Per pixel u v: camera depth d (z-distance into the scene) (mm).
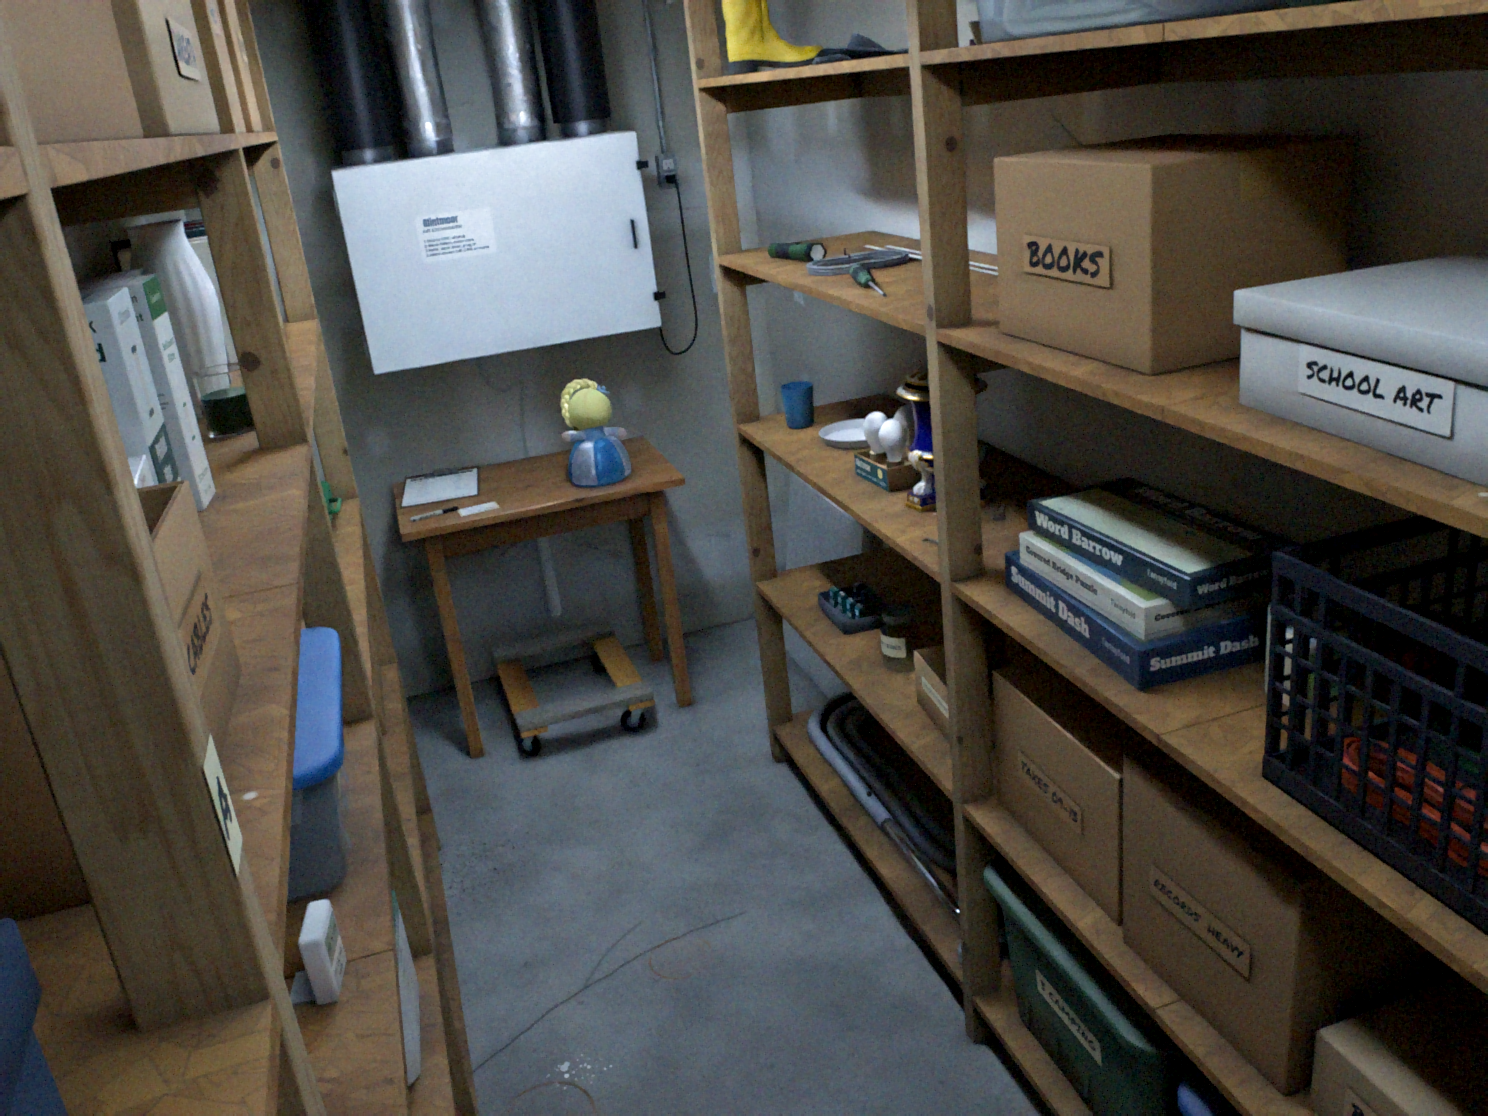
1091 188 1536
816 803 3260
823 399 3728
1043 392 2468
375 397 3792
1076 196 1569
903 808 2912
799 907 2861
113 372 1204
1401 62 1454
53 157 520
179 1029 587
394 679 2956
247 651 1013
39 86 652
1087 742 1859
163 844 562
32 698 524
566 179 3356
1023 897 2124
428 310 3353
